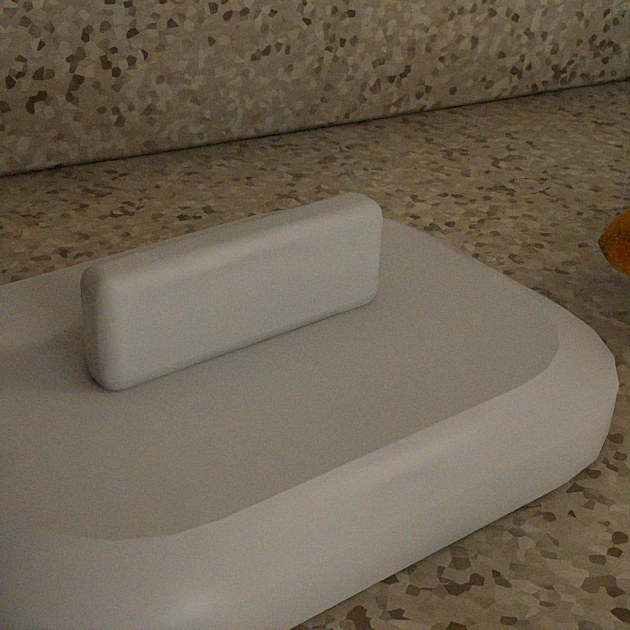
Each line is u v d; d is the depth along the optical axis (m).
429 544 0.211
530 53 0.437
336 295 0.247
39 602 0.180
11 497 0.194
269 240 0.229
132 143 0.375
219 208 0.347
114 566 0.183
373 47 0.402
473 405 0.223
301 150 0.391
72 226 0.333
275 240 0.230
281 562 0.190
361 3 0.392
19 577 0.183
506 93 0.441
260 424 0.215
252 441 0.210
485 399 0.225
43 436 0.209
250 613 0.187
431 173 0.377
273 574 0.188
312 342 0.241
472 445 0.217
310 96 0.399
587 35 0.447
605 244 0.294
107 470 0.201
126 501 0.194
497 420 0.223
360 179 0.371
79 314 0.247
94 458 0.204
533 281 0.314
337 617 0.201
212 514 0.192
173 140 0.382
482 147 0.399
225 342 0.232
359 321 0.249
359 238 0.244
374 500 0.203
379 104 0.415
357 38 0.397
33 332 0.240
